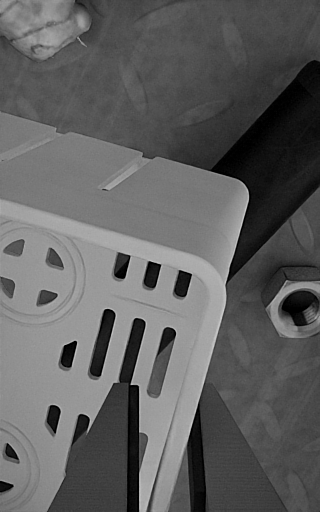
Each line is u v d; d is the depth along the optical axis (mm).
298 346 552
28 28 451
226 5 481
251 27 485
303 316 539
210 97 497
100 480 195
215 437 206
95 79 489
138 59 487
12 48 480
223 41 487
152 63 488
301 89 471
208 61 490
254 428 569
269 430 571
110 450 203
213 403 216
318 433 574
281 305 525
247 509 188
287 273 526
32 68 484
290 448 576
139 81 491
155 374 552
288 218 494
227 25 484
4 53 481
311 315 536
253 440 572
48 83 488
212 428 209
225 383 557
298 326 531
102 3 476
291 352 553
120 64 487
